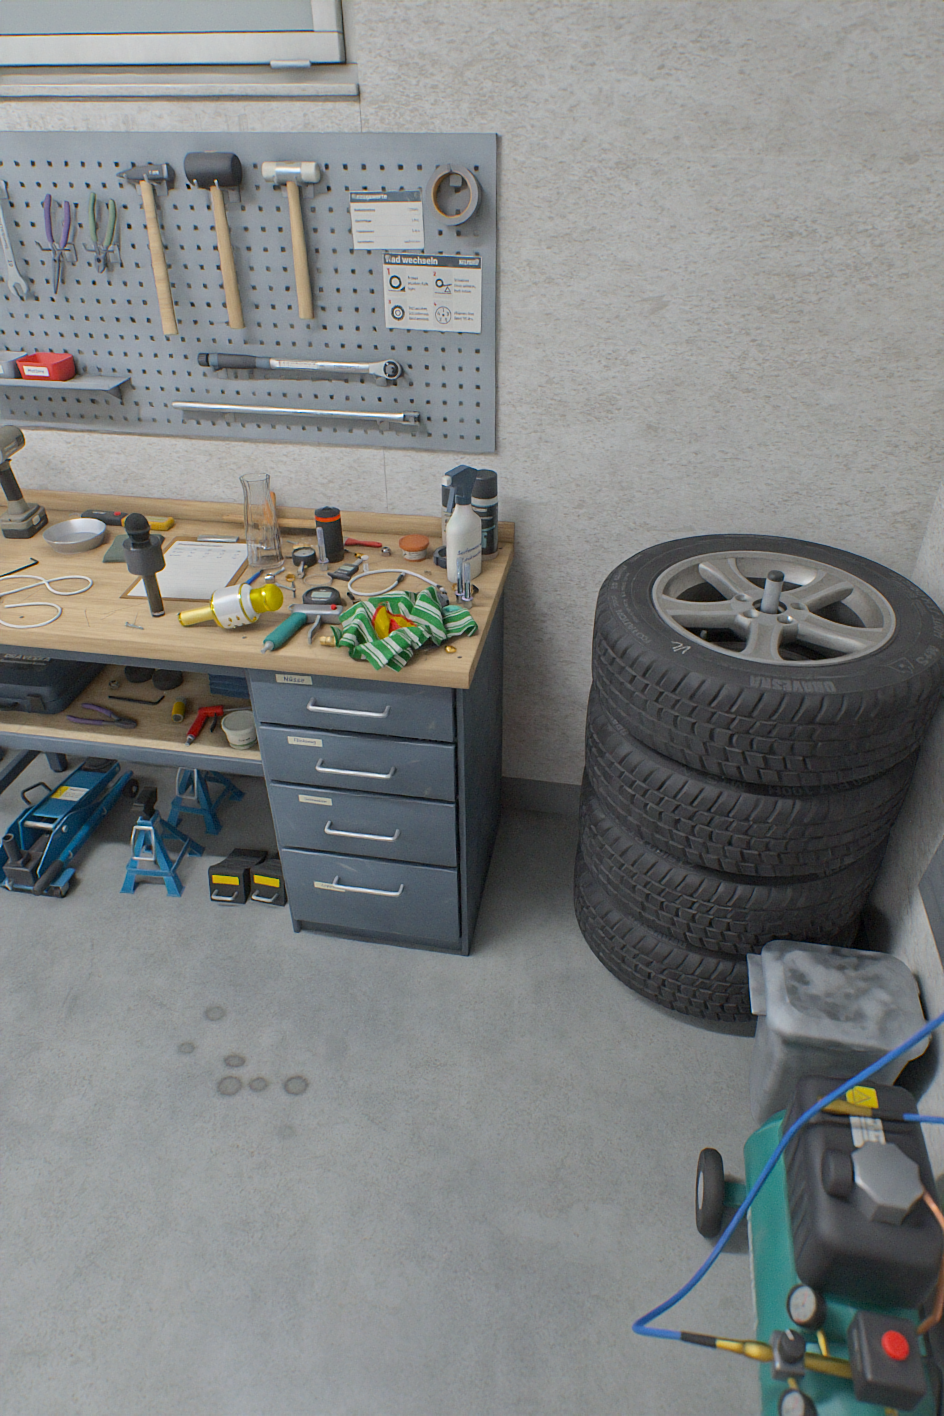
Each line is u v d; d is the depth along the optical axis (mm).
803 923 1818
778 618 1745
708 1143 1843
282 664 1765
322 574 2019
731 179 1687
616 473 2049
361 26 1653
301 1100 1924
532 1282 1632
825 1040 1615
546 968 2207
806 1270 1281
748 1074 1970
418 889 2096
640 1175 1790
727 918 1817
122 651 1818
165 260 1904
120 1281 1636
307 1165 1809
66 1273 1647
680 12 1561
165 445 2210
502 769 2613
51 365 2030
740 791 1653
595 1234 1699
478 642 1788
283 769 1952
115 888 2432
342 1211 1735
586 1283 1630
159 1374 1518
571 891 2416
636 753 1754
